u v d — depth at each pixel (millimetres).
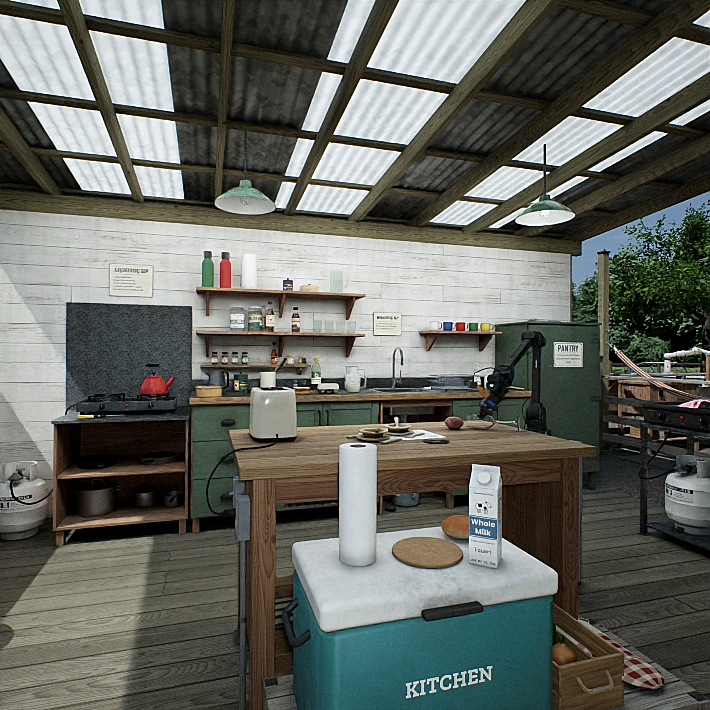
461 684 1059
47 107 2682
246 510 1580
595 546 3008
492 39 2221
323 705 986
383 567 1151
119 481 3595
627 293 20217
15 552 2876
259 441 1797
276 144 3133
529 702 1109
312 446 1719
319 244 4052
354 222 4156
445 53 2317
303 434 1978
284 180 3606
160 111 2709
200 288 3518
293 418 1822
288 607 1196
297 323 3791
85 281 3544
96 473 3050
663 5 2044
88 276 3550
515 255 4604
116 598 2340
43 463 3463
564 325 4161
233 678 1767
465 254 4449
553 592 1130
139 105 2700
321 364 4055
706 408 3090
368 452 1162
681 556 2865
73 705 1630
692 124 2970
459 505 3820
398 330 4248
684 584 2512
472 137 3100
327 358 4069
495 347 4524
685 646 1975
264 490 1441
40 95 2540
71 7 1811
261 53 2234
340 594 1020
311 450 1647
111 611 2222
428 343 4277
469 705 1065
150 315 3661
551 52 2303
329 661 981
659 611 2245
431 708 1038
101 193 3806
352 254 4135
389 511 3655
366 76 2414
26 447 3433
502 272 4562
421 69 2423
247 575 1707
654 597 2375
